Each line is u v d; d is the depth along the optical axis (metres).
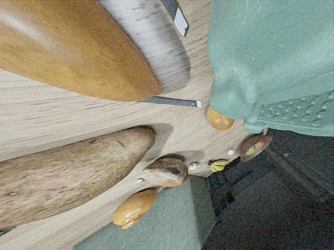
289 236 2.439
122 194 0.260
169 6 0.097
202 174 0.475
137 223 0.315
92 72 0.067
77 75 0.066
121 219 0.249
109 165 0.128
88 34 0.063
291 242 2.297
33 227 0.218
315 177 1.283
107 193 0.232
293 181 2.425
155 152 0.203
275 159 2.595
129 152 0.132
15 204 0.114
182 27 0.106
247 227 2.729
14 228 0.195
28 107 0.112
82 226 0.281
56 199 0.123
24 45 0.058
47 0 0.058
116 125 0.139
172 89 0.134
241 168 3.698
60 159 0.115
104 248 0.304
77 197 0.130
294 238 2.328
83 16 0.063
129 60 0.075
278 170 2.815
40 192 0.116
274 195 2.971
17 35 0.057
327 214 2.415
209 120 0.165
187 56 0.121
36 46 0.059
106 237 0.316
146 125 0.153
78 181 0.123
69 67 0.064
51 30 0.058
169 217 0.299
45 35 0.058
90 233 0.325
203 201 0.366
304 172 1.337
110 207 0.277
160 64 0.115
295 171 2.328
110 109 0.126
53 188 0.118
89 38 0.063
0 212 0.113
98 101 0.119
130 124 0.144
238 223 2.810
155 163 0.196
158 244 0.273
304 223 2.499
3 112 0.112
